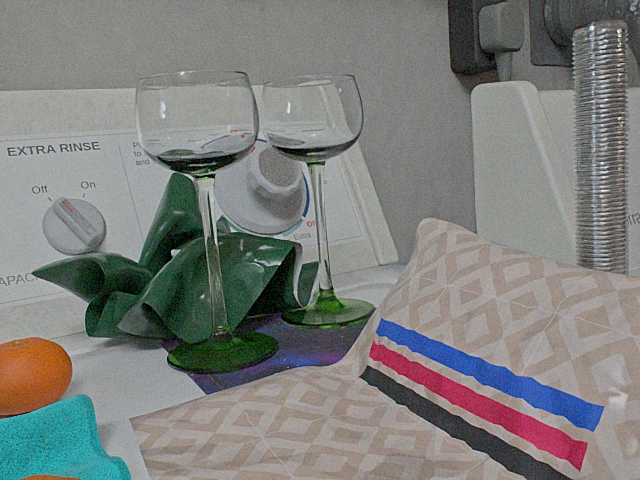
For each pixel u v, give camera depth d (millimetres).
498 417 250
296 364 374
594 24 309
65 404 276
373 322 352
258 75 768
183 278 416
